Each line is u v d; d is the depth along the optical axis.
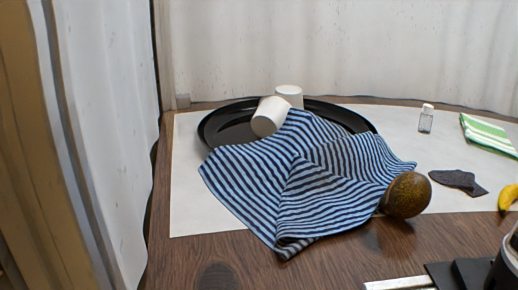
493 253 0.567
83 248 0.162
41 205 0.141
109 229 0.377
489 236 0.598
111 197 0.416
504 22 0.883
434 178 0.721
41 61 0.101
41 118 0.115
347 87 1.062
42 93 0.108
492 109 1.151
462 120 0.970
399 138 0.862
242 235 0.596
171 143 0.840
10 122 0.119
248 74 1.014
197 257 0.562
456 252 0.567
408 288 0.464
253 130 0.818
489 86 1.076
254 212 0.634
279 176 0.677
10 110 0.115
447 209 0.649
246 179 0.682
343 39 0.942
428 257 0.558
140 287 1.659
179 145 0.828
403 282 0.465
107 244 0.199
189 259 0.560
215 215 0.632
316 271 0.539
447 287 0.450
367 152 0.711
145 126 0.762
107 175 0.398
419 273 0.534
